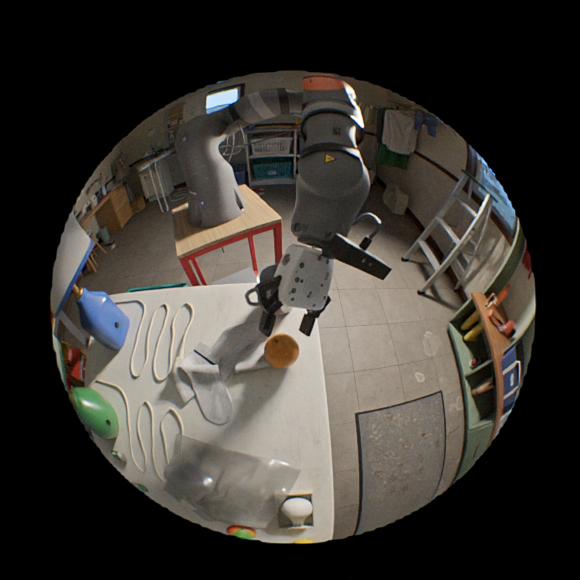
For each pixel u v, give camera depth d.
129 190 2.353
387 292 1.472
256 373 0.413
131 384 0.368
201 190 0.548
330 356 1.199
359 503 0.648
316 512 0.230
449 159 1.046
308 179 0.261
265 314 0.345
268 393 0.390
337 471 0.810
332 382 1.111
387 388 1.079
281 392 0.392
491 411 0.718
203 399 0.372
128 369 0.389
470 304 1.018
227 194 0.603
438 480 0.598
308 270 0.332
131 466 0.222
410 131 1.256
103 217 1.753
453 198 1.007
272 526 0.196
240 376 0.408
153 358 0.414
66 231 0.118
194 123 0.322
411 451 0.824
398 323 1.325
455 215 1.343
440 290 1.509
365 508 0.607
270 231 1.841
